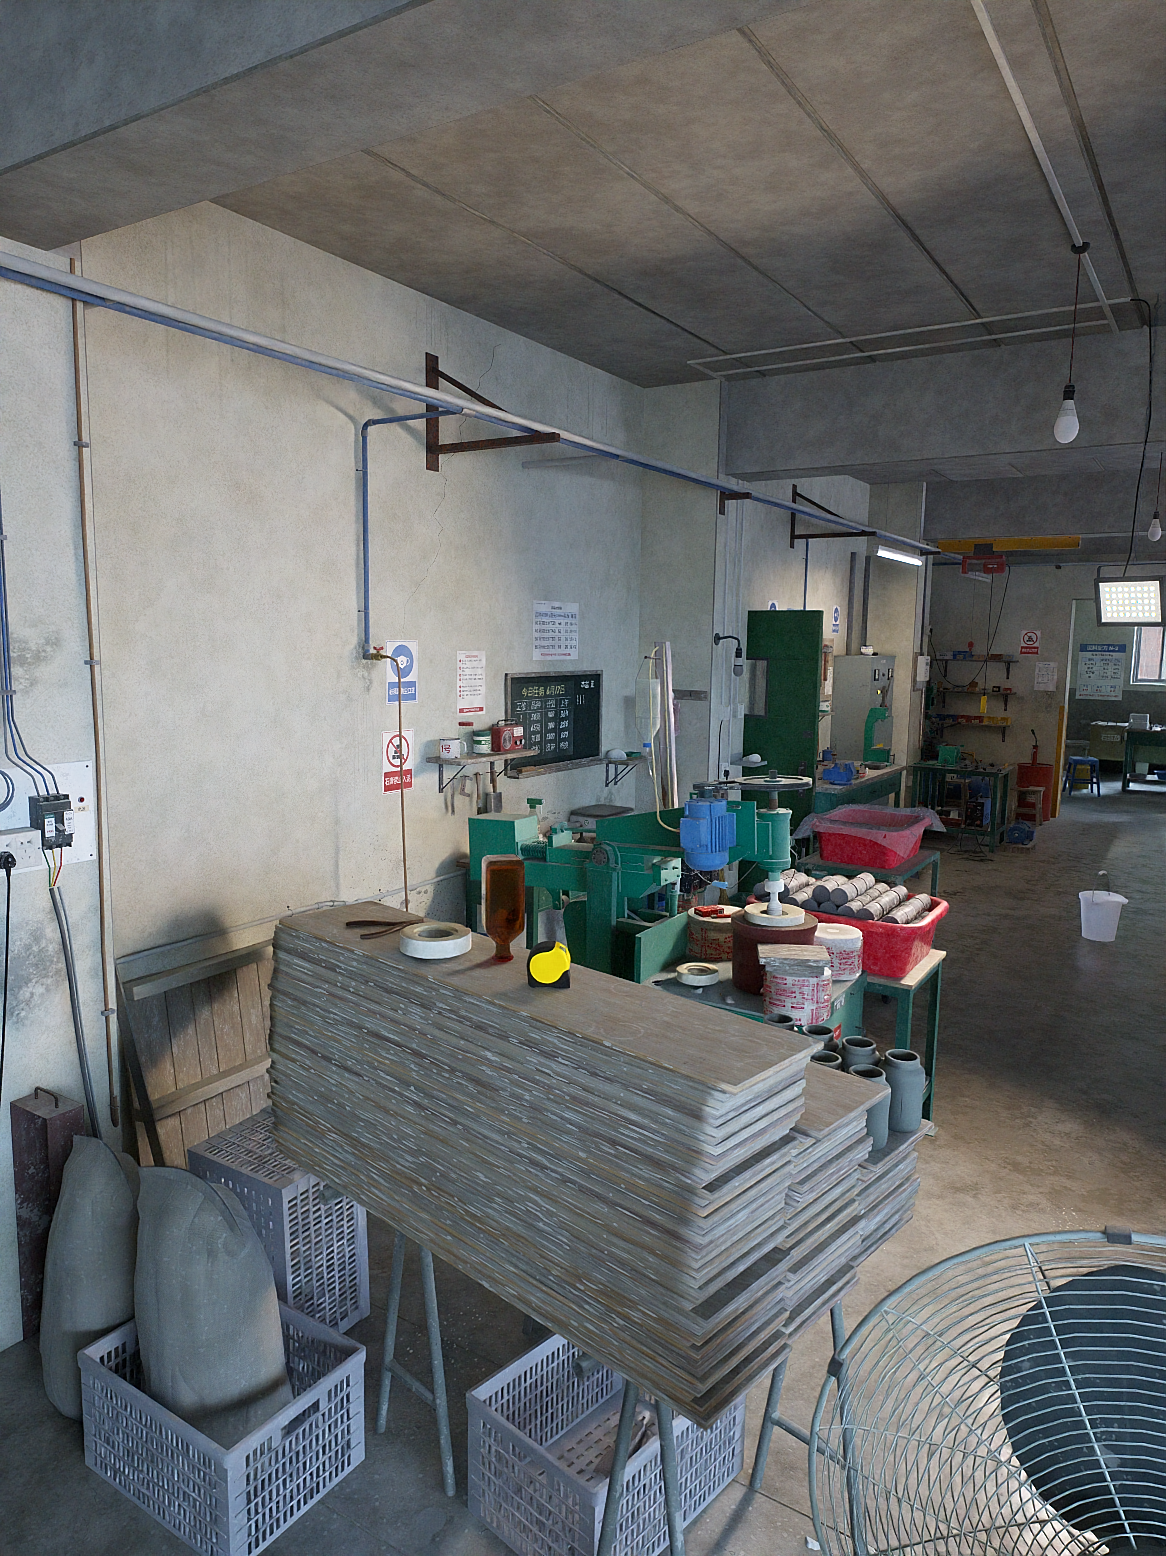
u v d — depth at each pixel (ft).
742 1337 5.086
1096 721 49.506
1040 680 35.979
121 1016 10.232
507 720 16.068
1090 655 49.346
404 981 6.120
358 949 6.415
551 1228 5.420
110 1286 7.783
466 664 15.634
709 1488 7.429
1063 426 12.286
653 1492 6.794
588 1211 5.226
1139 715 42.459
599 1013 5.374
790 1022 6.760
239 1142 8.984
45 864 8.660
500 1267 5.739
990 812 31.290
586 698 18.499
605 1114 5.083
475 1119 5.778
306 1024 6.913
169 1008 11.571
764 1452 7.379
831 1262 5.673
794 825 20.433
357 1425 7.570
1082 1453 3.355
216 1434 7.248
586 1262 5.266
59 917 8.604
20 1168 8.713
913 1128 6.195
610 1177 5.088
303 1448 7.734
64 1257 7.764
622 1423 5.824
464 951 6.256
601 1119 5.114
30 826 8.509
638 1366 5.079
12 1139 8.633
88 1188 7.723
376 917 7.116
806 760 20.140
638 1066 4.901
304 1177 8.448
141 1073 10.365
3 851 8.121
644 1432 7.884
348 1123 6.667
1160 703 47.998
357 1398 7.531
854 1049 6.362
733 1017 5.349
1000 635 36.539
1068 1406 3.188
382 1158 6.424
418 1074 6.106
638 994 5.669
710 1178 4.755
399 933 6.746
